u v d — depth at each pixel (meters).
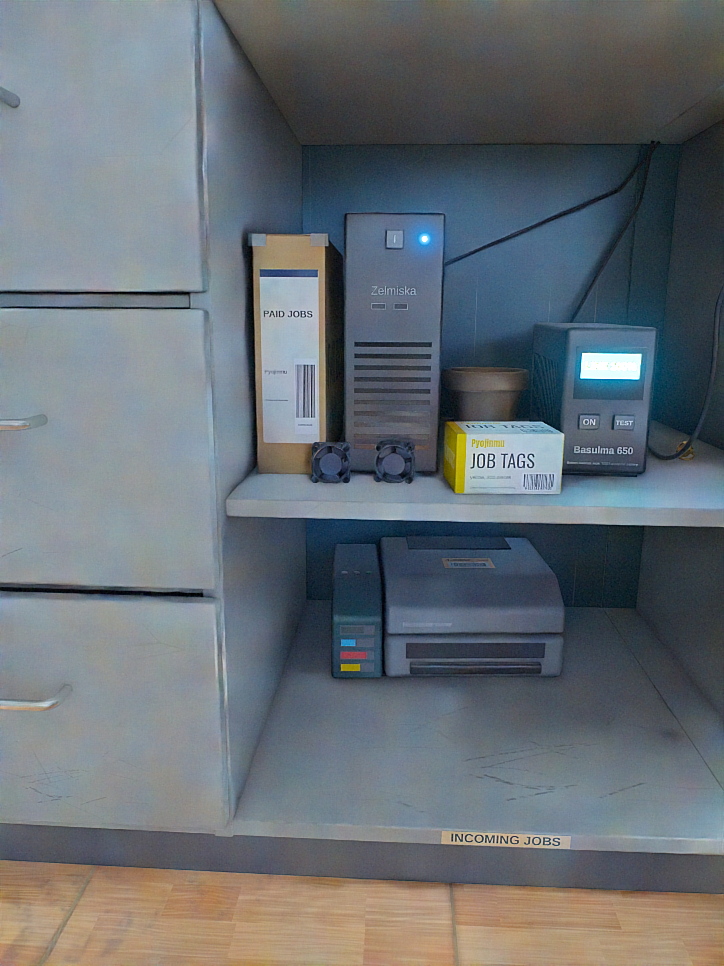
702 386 1.032
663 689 1.022
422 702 0.985
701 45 0.714
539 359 0.960
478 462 0.712
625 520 0.678
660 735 0.910
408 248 0.738
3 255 0.613
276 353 0.770
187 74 0.574
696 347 1.056
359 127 1.053
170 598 0.689
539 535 1.285
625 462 0.785
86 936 0.730
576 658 1.113
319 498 0.698
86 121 0.586
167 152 0.588
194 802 0.725
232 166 0.699
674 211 1.152
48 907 0.765
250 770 0.837
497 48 0.730
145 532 0.663
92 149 0.590
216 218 0.644
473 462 0.711
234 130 0.704
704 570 1.014
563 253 1.176
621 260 1.173
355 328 0.757
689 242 1.088
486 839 0.743
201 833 0.806
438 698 0.996
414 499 0.697
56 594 0.696
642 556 1.274
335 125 1.042
